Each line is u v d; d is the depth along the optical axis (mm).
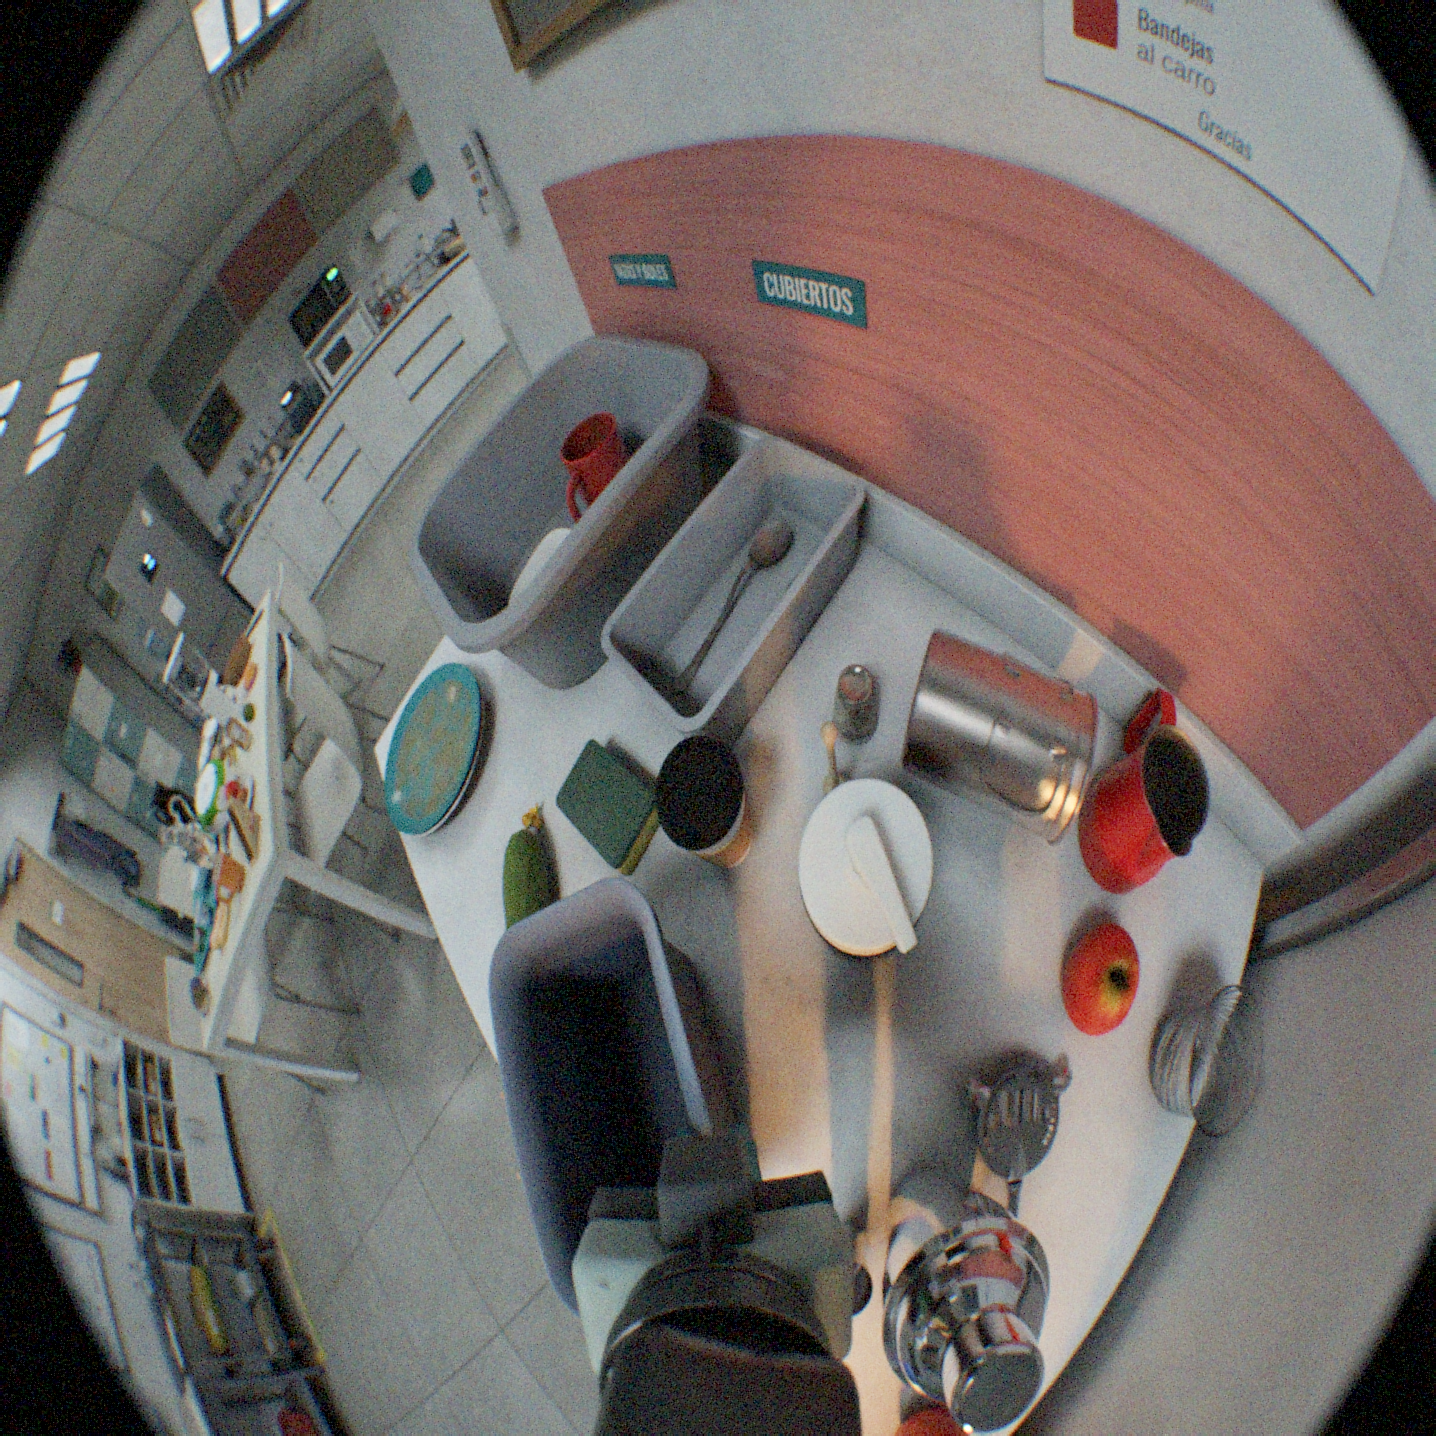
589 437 579
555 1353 815
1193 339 144
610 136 333
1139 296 159
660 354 486
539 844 432
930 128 187
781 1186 147
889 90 183
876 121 205
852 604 475
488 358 3199
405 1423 600
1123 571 281
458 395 3174
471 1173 1093
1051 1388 162
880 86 184
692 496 517
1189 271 124
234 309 1536
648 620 465
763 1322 83
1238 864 266
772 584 504
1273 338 97
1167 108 77
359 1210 1046
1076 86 108
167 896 1000
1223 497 177
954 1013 315
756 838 409
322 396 2446
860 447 429
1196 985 248
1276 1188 89
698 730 372
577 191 410
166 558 1452
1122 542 268
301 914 1434
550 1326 858
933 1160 275
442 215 2630
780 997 354
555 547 563
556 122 346
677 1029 233
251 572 2191
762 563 503
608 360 558
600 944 303
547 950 287
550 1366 793
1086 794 345
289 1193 1071
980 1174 259
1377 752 106
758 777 430
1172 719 261
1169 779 275
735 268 375
